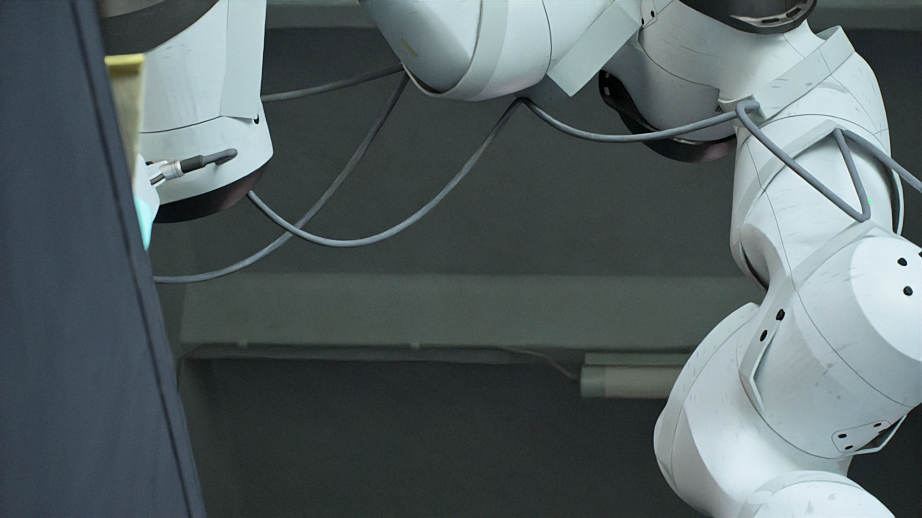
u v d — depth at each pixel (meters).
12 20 0.626
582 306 4.547
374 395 4.928
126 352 0.795
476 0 1.620
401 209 4.404
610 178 4.308
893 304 1.390
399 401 4.944
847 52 1.636
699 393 1.500
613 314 4.535
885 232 1.440
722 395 1.476
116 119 0.776
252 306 4.572
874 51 4.001
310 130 4.224
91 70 0.732
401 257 4.528
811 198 1.524
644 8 1.670
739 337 1.484
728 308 4.533
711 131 1.709
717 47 1.640
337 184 1.727
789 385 1.433
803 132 1.573
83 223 0.722
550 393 4.900
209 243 4.511
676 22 1.640
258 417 5.014
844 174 1.545
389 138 4.235
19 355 0.637
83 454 0.724
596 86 4.100
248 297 4.582
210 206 1.560
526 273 4.557
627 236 4.450
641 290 4.559
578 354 4.530
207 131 1.530
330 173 4.323
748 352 1.460
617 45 1.673
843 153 1.514
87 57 0.726
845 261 1.416
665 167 4.277
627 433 5.018
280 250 4.522
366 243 1.701
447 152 4.262
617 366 4.468
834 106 1.589
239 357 4.583
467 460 5.129
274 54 4.058
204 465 4.861
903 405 1.423
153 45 1.508
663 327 4.518
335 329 4.539
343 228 4.458
